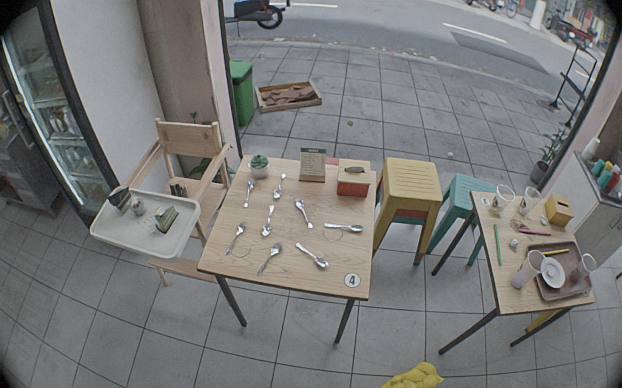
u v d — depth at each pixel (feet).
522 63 15.828
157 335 5.072
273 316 5.507
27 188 5.523
